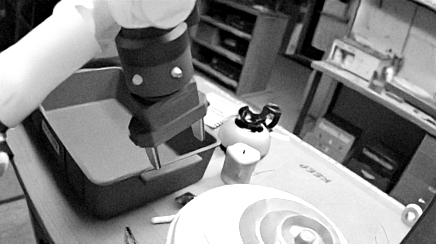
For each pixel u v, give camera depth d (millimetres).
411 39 2047
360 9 2297
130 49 334
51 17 277
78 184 506
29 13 2495
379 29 2219
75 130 699
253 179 716
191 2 309
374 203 721
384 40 2210
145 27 329
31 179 523
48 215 465
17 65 253
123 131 751
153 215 544
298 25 5710
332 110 2649
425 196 1581
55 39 268
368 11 2252
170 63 352
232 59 3369
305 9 5621
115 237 474
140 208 550
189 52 378
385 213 697
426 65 1998
